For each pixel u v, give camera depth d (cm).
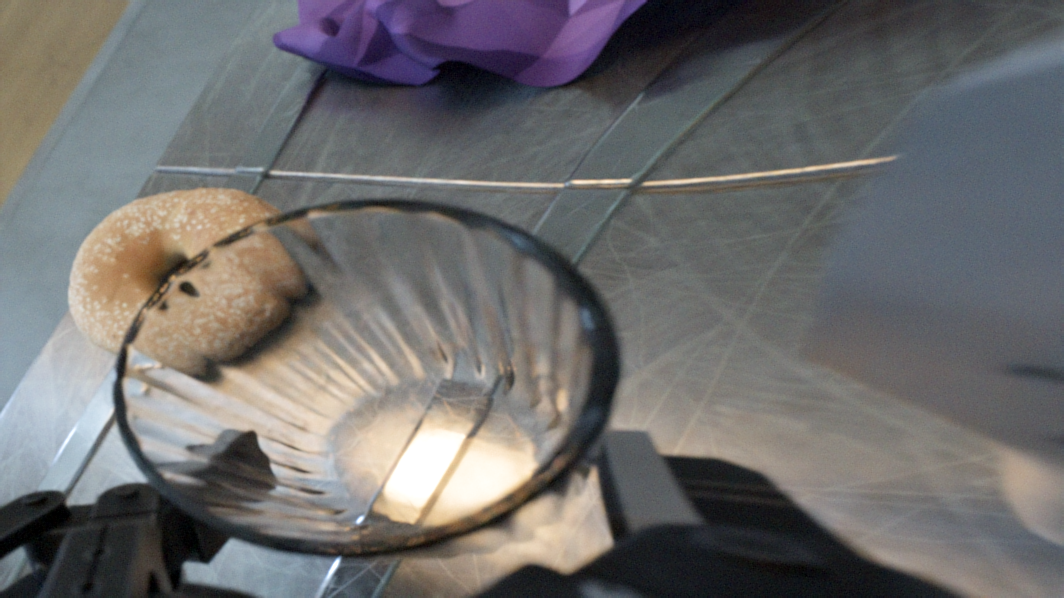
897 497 13.0
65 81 175.1
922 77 15.4
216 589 8.3
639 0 16.7
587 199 16.6
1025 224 5.3
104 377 24.0
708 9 17.7
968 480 12.9
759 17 16.8
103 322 21.2
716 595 6.6
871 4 16.4
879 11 16.3
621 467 9.3
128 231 22.1
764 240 15.0
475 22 19.2
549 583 6.2
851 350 7.7
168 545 11.6
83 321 22.0
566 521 14.5
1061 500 9.7
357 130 21.8
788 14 16.6
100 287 21.9
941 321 6.6
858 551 7.9
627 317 15.4
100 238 22.6
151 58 157.1
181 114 142.9
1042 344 6.4
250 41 26.5
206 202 20.8
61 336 26.2
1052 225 5.2
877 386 8.3
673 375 14.6
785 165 15.5
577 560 14.2
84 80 169.6
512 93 19.2
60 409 24.7
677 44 17.6
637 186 16.5
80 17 183.6
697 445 14.0
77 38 180.1
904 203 5.4
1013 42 15.3
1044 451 8.4
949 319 6.5
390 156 20.7
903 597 6.7
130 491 11.6
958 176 5.1
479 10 19.2
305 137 23.0
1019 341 6.5
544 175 17.7
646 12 18.4
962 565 12.7
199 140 26.0
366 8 20.2
